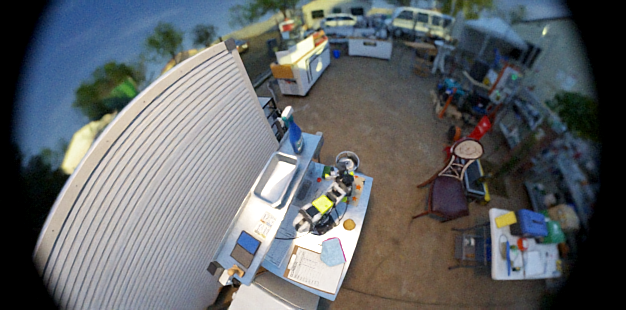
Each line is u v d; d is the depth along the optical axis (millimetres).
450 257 883
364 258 1200
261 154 1268
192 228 675
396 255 1128
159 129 457
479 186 997
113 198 261
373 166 1898
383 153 1996
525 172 756
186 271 587
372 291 943
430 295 708
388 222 1390
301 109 2985
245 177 1124
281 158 747
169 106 482
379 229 1367
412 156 1856
